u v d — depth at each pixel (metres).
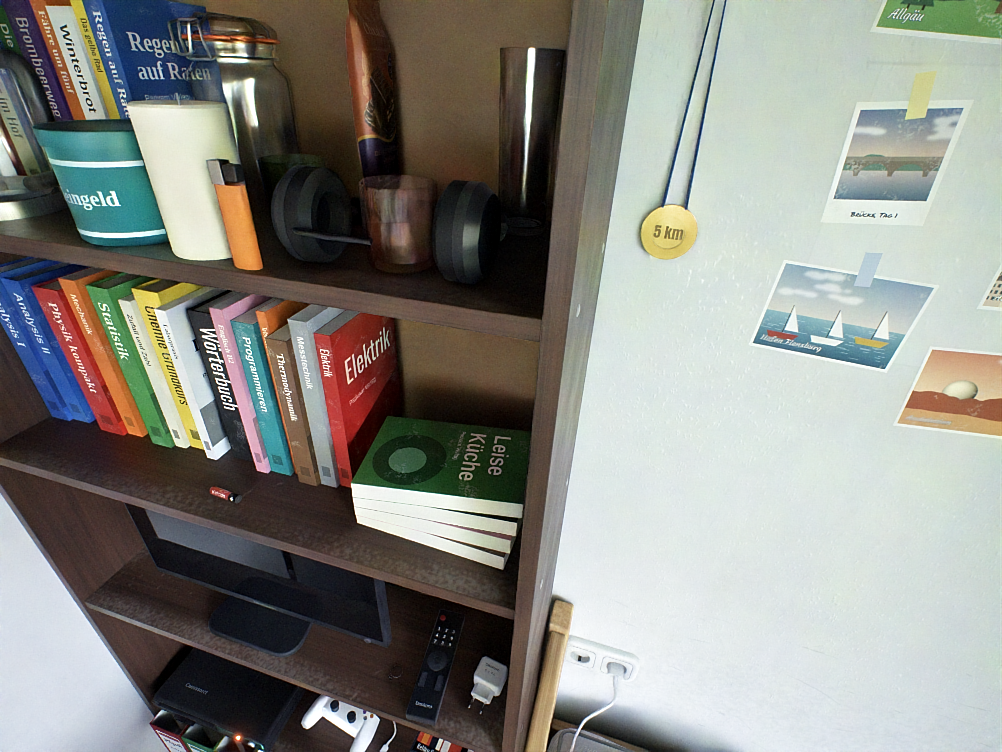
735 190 0.511
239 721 0.972
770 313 0.561
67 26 0.471
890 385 0.563
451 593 0.526
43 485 0.763
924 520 0.635
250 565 0.776
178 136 0.360
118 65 0.475
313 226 0.376
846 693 0.834
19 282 0.626
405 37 0.510
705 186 0.517
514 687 0.577
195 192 0.381
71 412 0.742
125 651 0.962
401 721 0.727
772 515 0.698
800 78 0.451
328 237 0.359
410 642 0.820
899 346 0.539
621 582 0.858
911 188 0.467
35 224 0.478
